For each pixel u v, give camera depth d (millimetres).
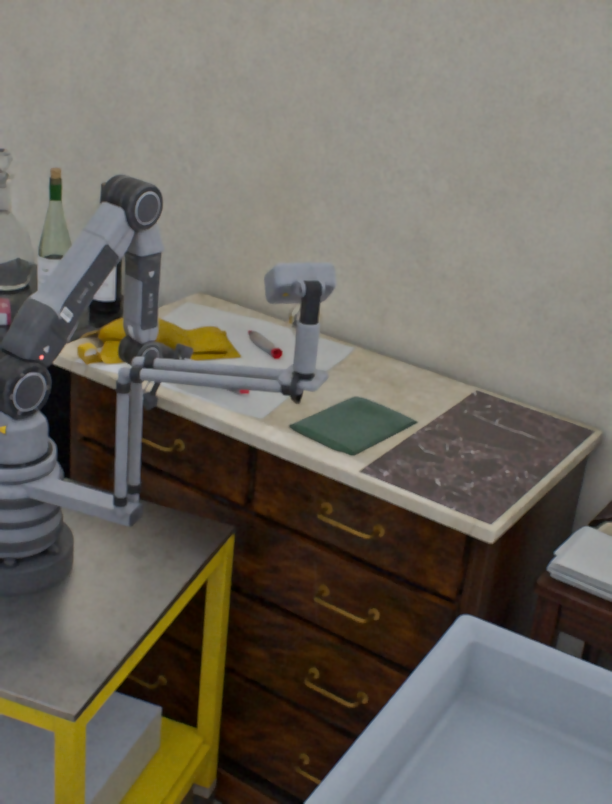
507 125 2244
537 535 2222
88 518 2216
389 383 2415
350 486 2104
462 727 1462
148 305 2082
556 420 2327
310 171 2524
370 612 2163
